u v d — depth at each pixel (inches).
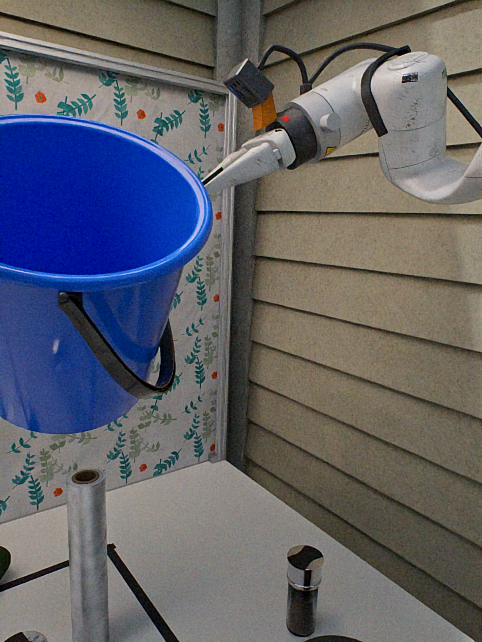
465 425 32.67
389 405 37.32
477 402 31.59
